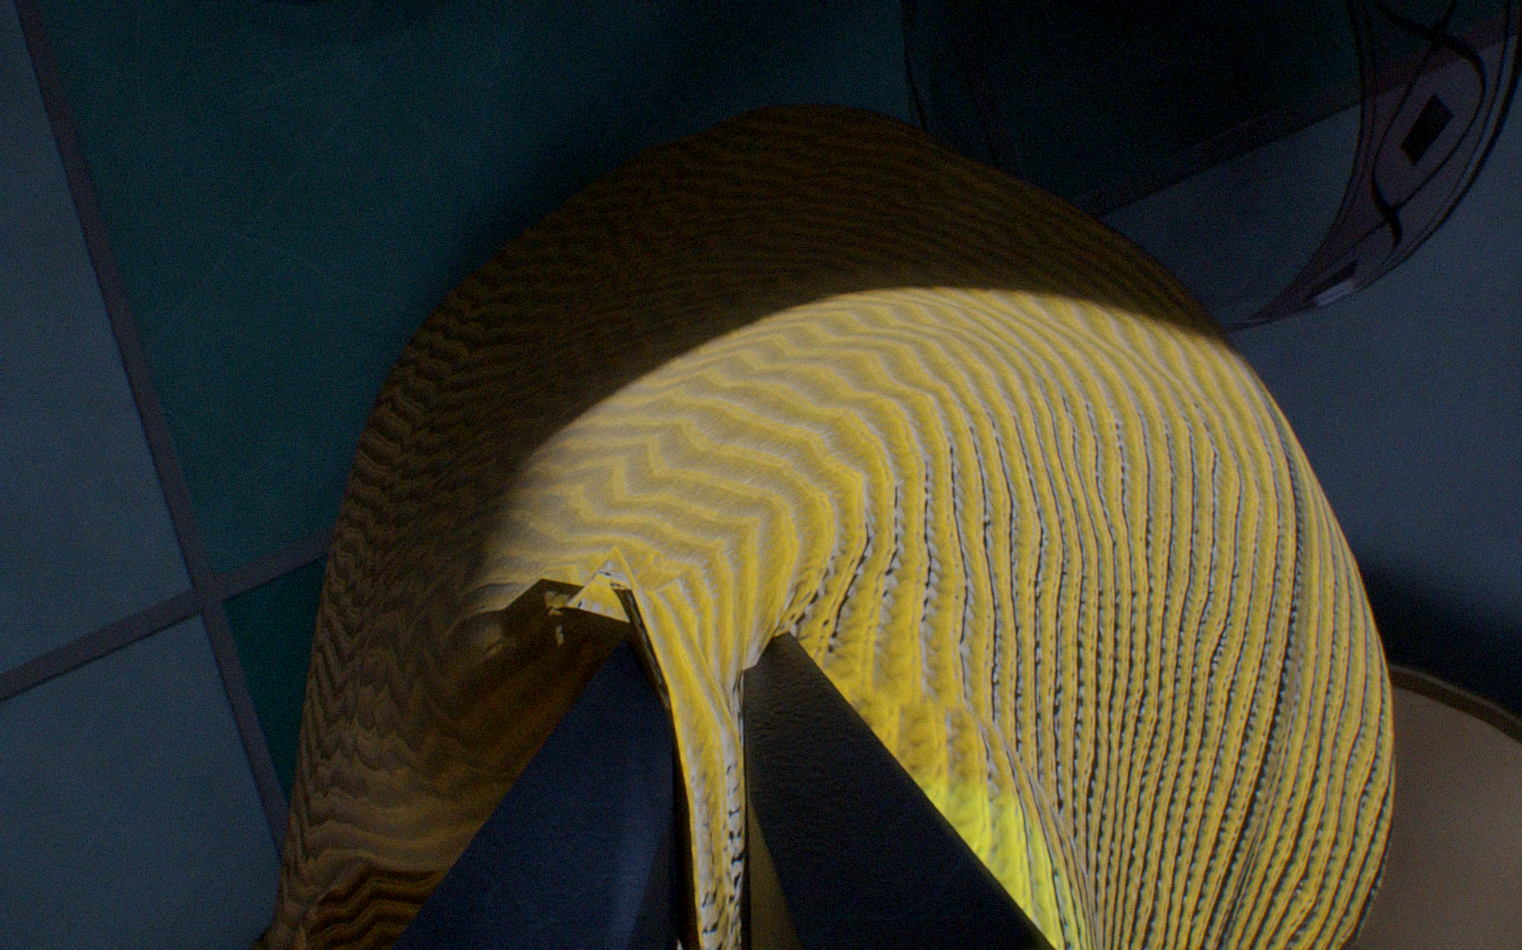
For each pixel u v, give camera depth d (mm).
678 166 286
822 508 126
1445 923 328
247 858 333
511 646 135
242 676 334
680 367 167
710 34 340
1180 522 158
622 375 179
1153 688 150
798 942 101
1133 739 147
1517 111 341
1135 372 167
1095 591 145
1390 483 338
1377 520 337
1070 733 138
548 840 107
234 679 334
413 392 302
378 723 178
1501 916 326
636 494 141
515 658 135
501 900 103
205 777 333
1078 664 141
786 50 340
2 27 339
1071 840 134
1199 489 163
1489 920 327
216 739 334
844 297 172
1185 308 191
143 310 337
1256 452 174
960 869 105
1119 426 157
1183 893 154
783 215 230
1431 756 324
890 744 125
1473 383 339
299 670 334
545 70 340
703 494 135
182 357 337
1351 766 172
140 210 338
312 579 335
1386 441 338
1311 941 169
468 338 296
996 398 145
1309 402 338
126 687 334
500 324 286
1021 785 129
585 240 286
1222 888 158
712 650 118
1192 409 169
